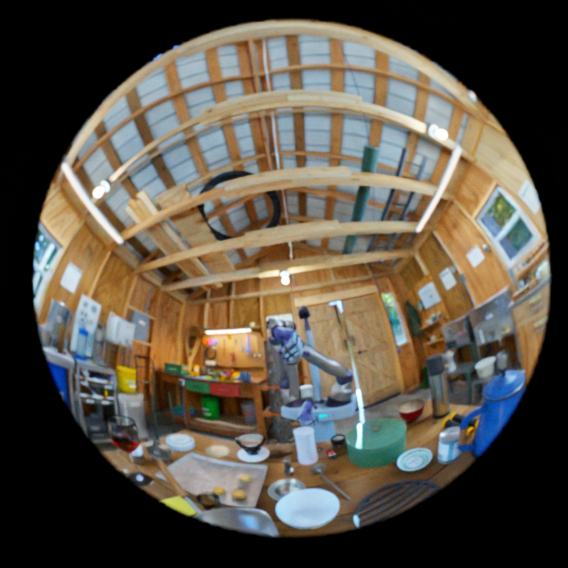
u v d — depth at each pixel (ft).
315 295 9.158
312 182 3.337
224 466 0.634
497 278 2.014
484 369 1.386
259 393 4.666
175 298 8.114
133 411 1.766
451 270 4.523
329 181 3.331
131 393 2.141
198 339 8.055
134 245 4.726
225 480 0.419
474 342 2.410
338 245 10.218
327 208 7.841
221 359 7.147
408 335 6.942
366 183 3.365
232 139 4.427
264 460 0.857
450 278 4.674
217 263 6.282
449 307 4.773
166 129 2.481
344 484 0.375
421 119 2.026
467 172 2.190
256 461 0.828
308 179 3.246
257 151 5.507
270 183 3.233
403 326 7.420
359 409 5.504
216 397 5.711
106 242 3.096
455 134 1.544
